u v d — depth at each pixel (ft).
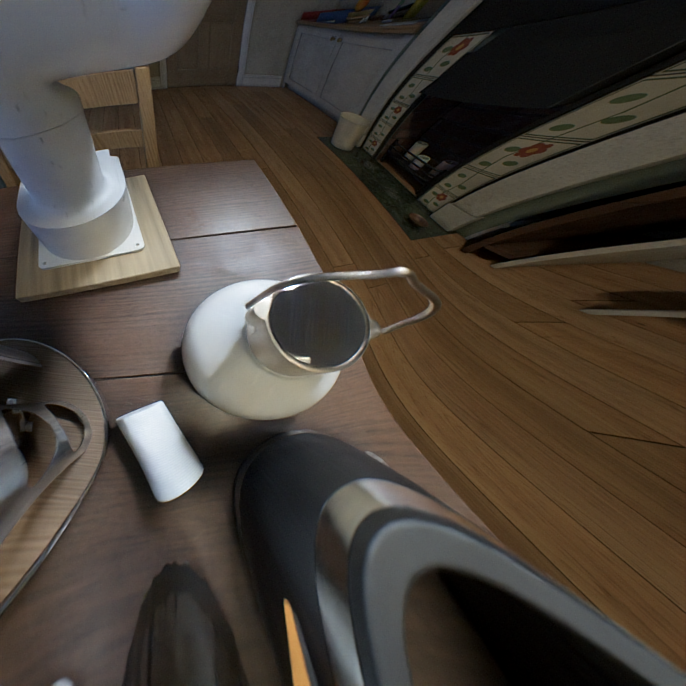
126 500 0.514
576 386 2.405
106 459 0.576
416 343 2.655
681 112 2.608
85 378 0.679
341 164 5.214
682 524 2.005
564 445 2.154
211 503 0.503
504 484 1.992
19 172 0.671
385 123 4.726
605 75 2.732
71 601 0.455
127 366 0.768
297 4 6.142
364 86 5.069
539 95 2.928
